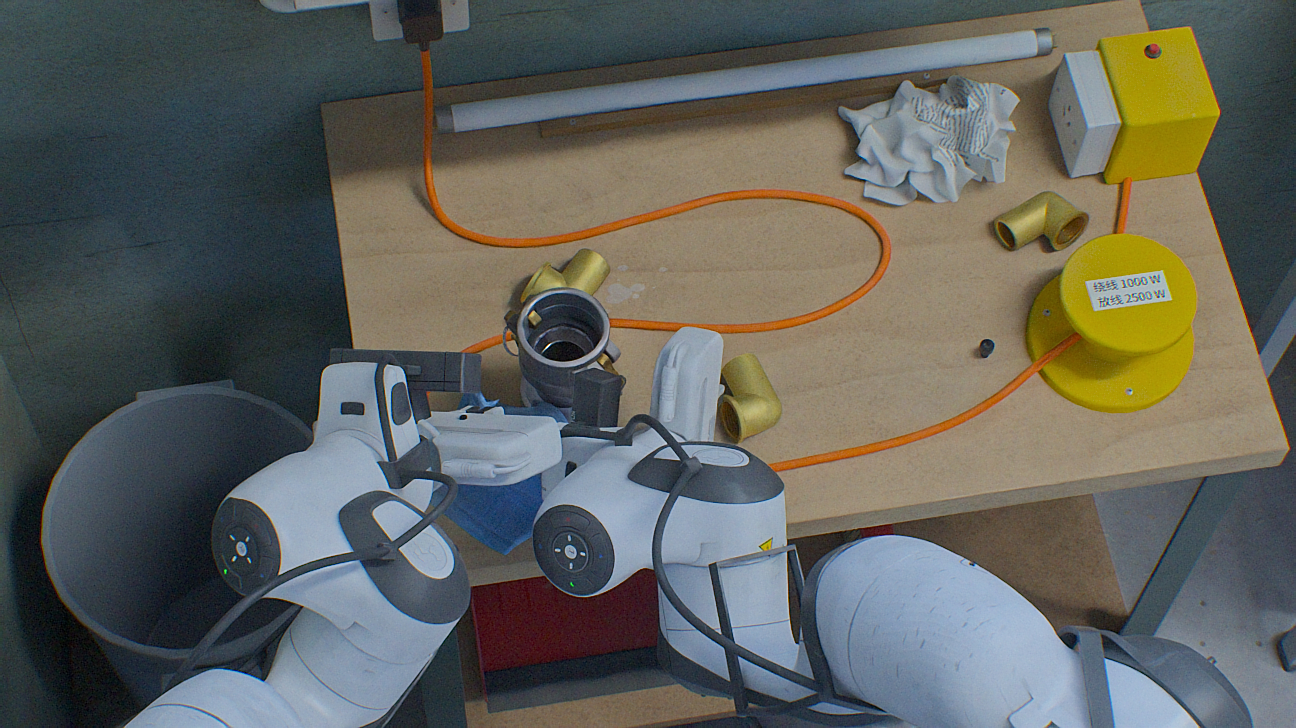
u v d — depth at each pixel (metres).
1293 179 2.686
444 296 2.131
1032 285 2.152
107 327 2.522
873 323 2.129
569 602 2.551
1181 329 2.033
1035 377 2.107
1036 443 2.076
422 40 2.070
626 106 2.216
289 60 2.164
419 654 1.670
